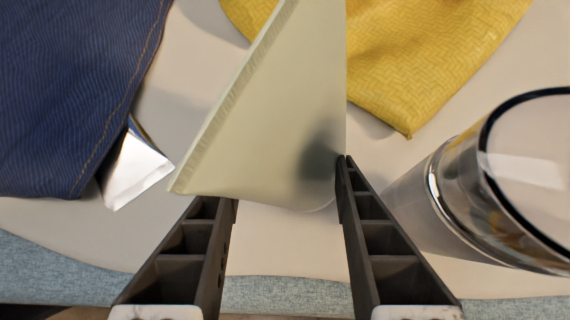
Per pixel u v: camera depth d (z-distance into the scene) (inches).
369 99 8.39
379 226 4.81
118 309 3.68
